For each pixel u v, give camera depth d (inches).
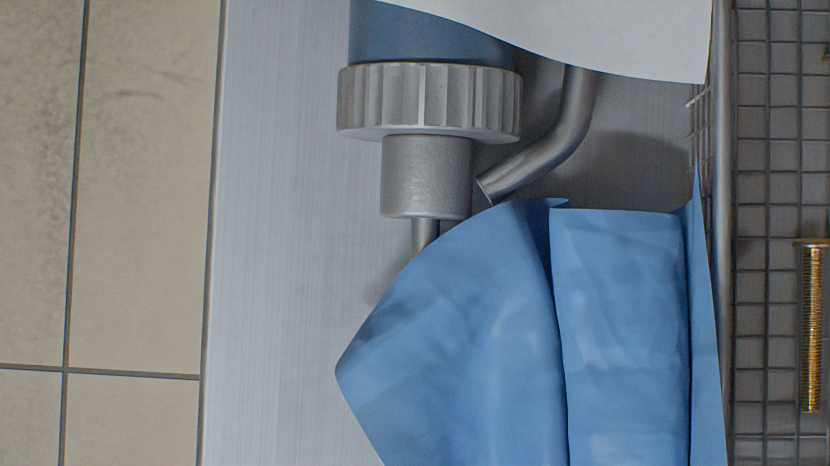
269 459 25.08
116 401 60.46
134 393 60.47
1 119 60.79
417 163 23.38
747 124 25.25
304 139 25.24
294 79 25.27
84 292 60.58
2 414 60.44
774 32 25.30
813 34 25.30
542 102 25.26
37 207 60.68
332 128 25.25
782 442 25.10
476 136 23.57
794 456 24.99
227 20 25.30
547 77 25.27
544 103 25.26
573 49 23.68
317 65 25.28
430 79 22.77
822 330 25.15
